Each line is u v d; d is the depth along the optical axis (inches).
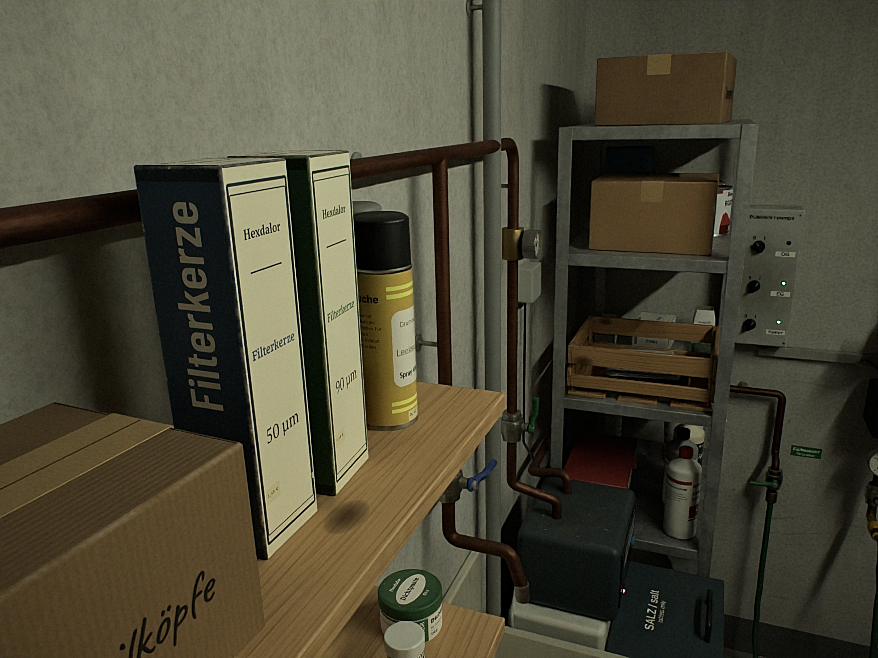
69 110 18.24
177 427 17.96
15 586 10.11
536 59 60.82
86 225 16.54
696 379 69.07
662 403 64.53
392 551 19.14
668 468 66.88
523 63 57.17
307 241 18.84
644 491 76.35
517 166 50.58
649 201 60.19
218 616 14.23
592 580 56.10
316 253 18.91
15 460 13.83
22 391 17.70
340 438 21.17
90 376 19.62
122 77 19.73
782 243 75.36
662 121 57.03
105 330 19.97
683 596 62.33
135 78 20.16
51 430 15.18
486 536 55.40
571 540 56.29
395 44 35.37
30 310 17.71
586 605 57.01
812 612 89.60
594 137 58.43
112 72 19.39
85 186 18.90
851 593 86.96
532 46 59.25
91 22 18.62
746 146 54.21
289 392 18.41
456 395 28.51
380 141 34.78
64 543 11.07
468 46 45.05
